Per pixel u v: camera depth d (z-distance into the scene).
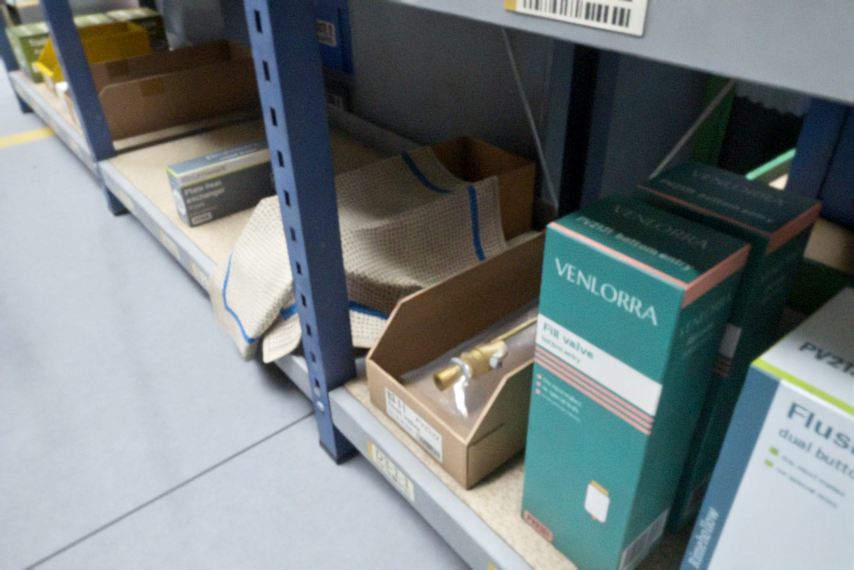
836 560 0.316
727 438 0.342
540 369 0.454
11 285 1.104
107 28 1.682
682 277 0.342
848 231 0.817
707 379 0.424
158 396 0.867
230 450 0.785
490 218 0.880
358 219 0.845
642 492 0.437
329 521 0.697
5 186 1.444
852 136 0.782
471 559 0.563
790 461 0.316
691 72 1.105
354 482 0.740
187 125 1.395
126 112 1.316
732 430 0.337
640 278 0.353
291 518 0.702
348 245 0.739
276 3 0.476
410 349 0.680
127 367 0.918
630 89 1.012
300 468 0.759
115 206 1.297
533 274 0.770
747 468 0.339
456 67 1.021
